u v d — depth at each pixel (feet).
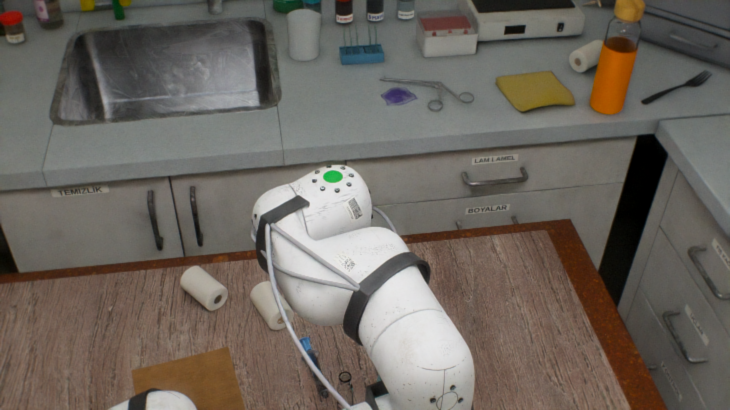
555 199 5.769
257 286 4.660
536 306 4.782
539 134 5.211
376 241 2.438
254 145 4.987
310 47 5.696
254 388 4.306
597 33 6.148
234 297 4.805
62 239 5.278
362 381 4.352
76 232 5.258
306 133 5.091
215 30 6.226
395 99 5.394
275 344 4.538
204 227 5.409
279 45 5.931
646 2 5.866
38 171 4.772
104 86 6.389
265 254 2.516
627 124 5.275
